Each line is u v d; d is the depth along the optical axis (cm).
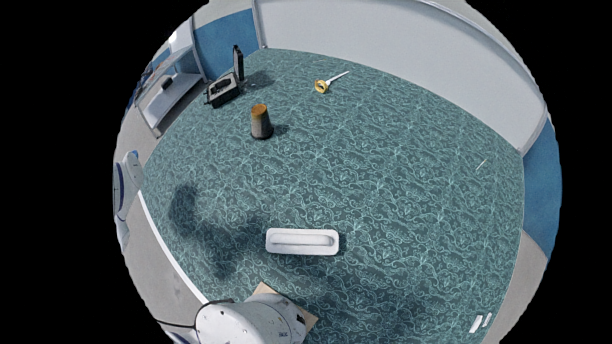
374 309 49.0
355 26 78.2
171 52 190.9
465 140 75.5
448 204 62.6
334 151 71.7
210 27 129.2
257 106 65.6
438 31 57.5
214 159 71.4
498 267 50.6
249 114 81.8
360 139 74.1
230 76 88.9
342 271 54.3
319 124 77.5
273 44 111.9
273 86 90.5
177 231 57.7
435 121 79.6
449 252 55.4
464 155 71.8
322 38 94.0
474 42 49.3
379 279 53.0
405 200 63.6
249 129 77.6
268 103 84.4
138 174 24.1
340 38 89.4
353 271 54.3
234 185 66.2
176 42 157.6
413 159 70.4
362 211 62.1
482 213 60.6
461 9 42.5
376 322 47.1
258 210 62.3
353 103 83.0
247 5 95.6
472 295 47.7
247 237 58.3
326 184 66.2
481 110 77.9
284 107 82.6
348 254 56.5
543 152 67.5
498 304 43.3
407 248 56.8
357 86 88.8
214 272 52.4
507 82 52.3
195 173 68.8
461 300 47.5
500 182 66.3
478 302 45.9
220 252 55.6
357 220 60.9
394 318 47.3
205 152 73.3
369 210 62.3
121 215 18.5
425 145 73.4
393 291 51.2
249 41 141.0
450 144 74.1
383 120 78.6
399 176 67.4
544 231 100.7
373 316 48.0
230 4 92.3
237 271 53.3
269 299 44.3
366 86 88.9
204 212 61.5
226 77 89.0
